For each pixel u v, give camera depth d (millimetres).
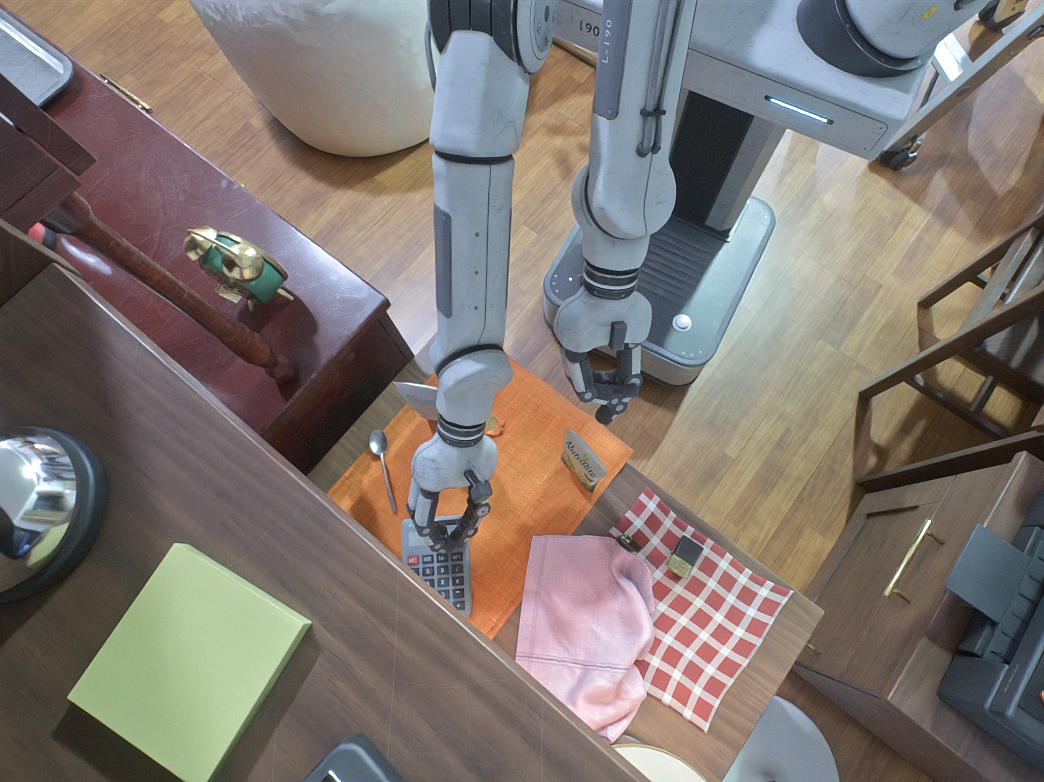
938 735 864
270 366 740
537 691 261
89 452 290
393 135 1832
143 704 252
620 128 497
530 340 1732
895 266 1785
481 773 251
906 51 689
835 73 723
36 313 321
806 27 732
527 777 250
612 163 517
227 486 291
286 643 259
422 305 1773
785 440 1628
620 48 462
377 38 1487
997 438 1432
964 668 853
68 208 419
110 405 304
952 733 864
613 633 807
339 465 901
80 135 928
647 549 854
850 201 1857
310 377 798
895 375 1489
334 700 261
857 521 1430
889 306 1745
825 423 1640
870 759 1391
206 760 245
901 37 670
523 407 919
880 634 1029
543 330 1741
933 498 1179
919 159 1900
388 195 1894
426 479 707
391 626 269
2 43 987
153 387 307
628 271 594
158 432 300
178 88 2043
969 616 912
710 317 1462
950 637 903
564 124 1967
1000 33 2053
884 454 1611
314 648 267
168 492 290
